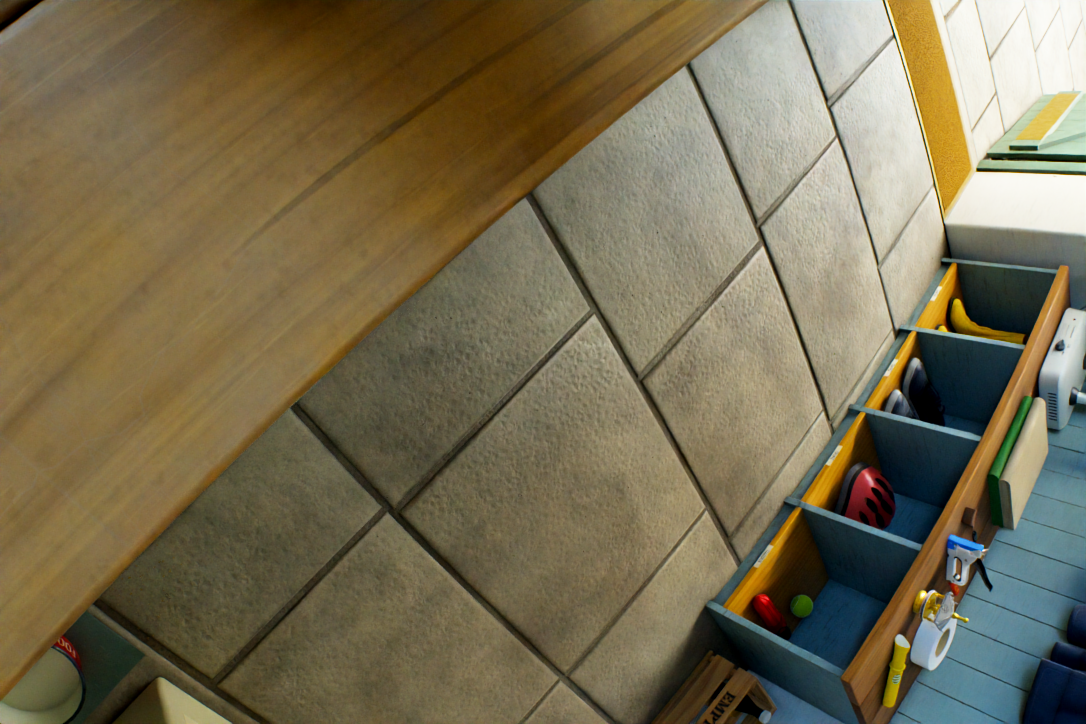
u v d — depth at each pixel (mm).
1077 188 1971
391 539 1167
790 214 1656
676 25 171
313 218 127
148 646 943
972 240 2167
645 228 1380
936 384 2148
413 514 1183
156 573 933
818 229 1740
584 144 162
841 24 1676
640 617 1591
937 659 1558
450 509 1226
